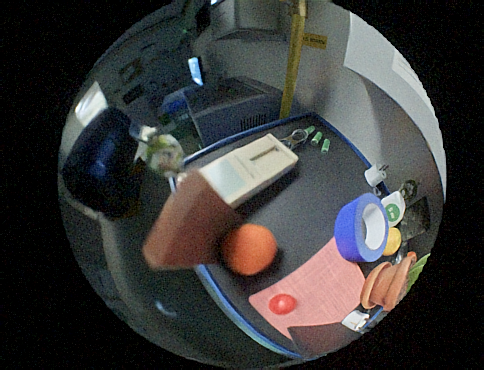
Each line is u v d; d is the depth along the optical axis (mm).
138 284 542
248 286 122
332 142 259
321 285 110
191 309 548
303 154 235
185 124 645
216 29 174
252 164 181
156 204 1111
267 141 211
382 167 156
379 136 163
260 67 382
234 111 326
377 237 109
